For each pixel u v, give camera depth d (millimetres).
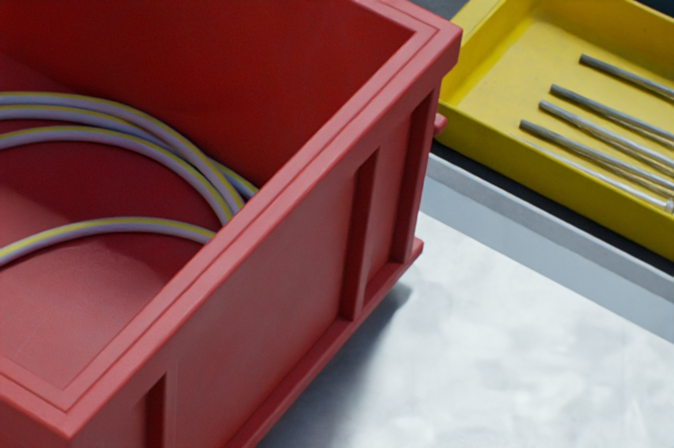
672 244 1086
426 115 603
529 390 646
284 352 606
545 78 1195
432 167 1091
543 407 642
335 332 633
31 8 692
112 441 512
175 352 505
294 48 623
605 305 682
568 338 664
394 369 647
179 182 682
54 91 708
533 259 695
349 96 623
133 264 653
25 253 649
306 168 542
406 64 576
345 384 641
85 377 484
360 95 565
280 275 567
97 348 627
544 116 1171
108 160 686
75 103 697
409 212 637
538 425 636
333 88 625
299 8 610
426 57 579
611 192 1085
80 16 678
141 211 671
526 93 1183
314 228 574
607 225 1108
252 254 521
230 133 671
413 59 578
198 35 647
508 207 1075
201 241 660
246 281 527
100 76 694
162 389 513
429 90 588
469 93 1179
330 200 575
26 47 709
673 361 661
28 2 690
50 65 707
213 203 668
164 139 685
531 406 642
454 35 587
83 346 627
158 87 678
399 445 626
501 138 1109
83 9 674
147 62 672
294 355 616
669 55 1203
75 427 473
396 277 654
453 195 713
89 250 656
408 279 676
